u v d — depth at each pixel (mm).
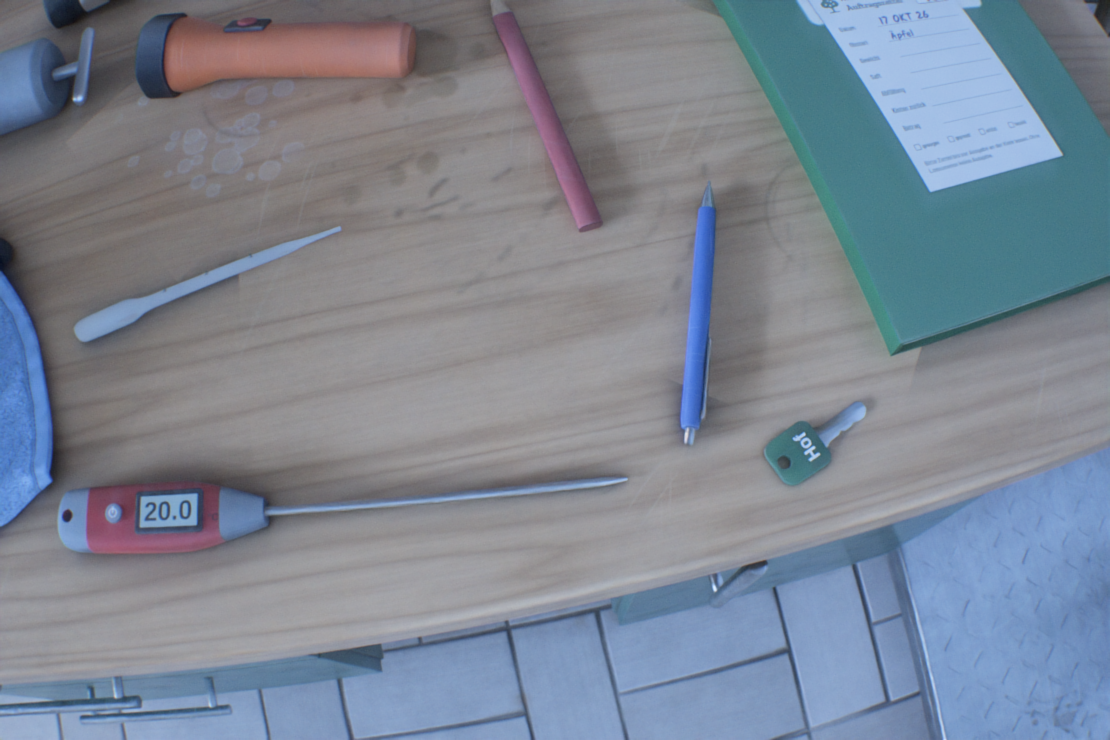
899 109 459
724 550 389
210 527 380
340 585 386
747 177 462
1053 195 439
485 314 435
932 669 1096
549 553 390
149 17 527
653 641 1210
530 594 383
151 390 423
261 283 444
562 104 482
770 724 1158
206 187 469
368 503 392
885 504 394
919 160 446
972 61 475
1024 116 459
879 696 1164
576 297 437
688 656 1201
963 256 424
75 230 462
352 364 426
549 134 466
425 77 492
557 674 1196
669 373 421
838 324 429
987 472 398
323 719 1172
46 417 410
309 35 464
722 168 464
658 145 470
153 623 378
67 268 452
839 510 394
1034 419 407
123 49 516
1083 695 1058
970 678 1086
